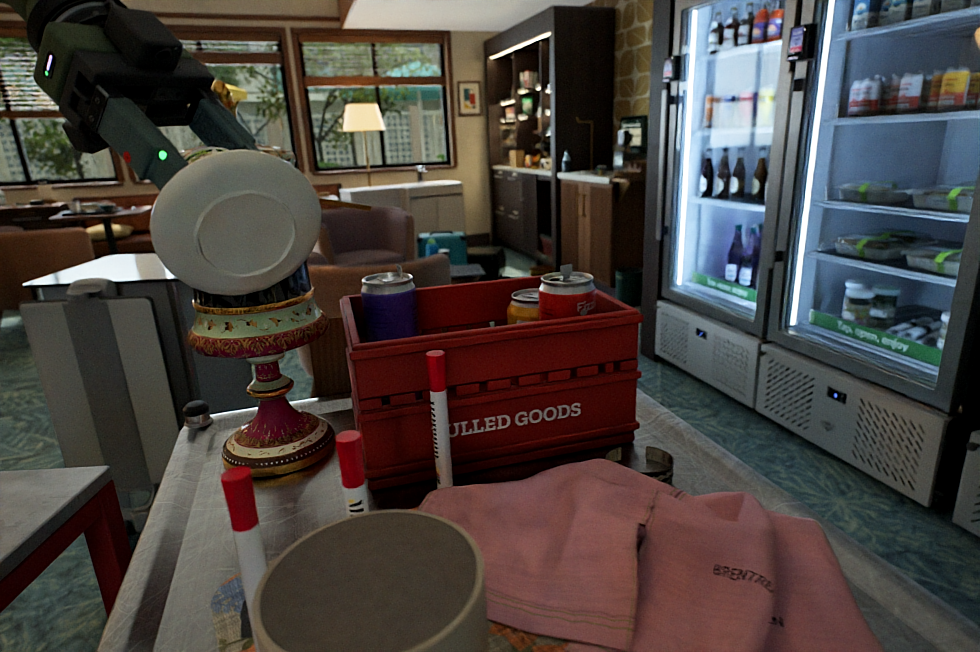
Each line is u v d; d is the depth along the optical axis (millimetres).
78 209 4897
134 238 5570
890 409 1991
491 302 723
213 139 468
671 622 390
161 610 422
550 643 380
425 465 556
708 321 2840
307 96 6230
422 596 282
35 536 521
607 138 5215
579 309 587
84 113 410
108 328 1656
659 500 456
